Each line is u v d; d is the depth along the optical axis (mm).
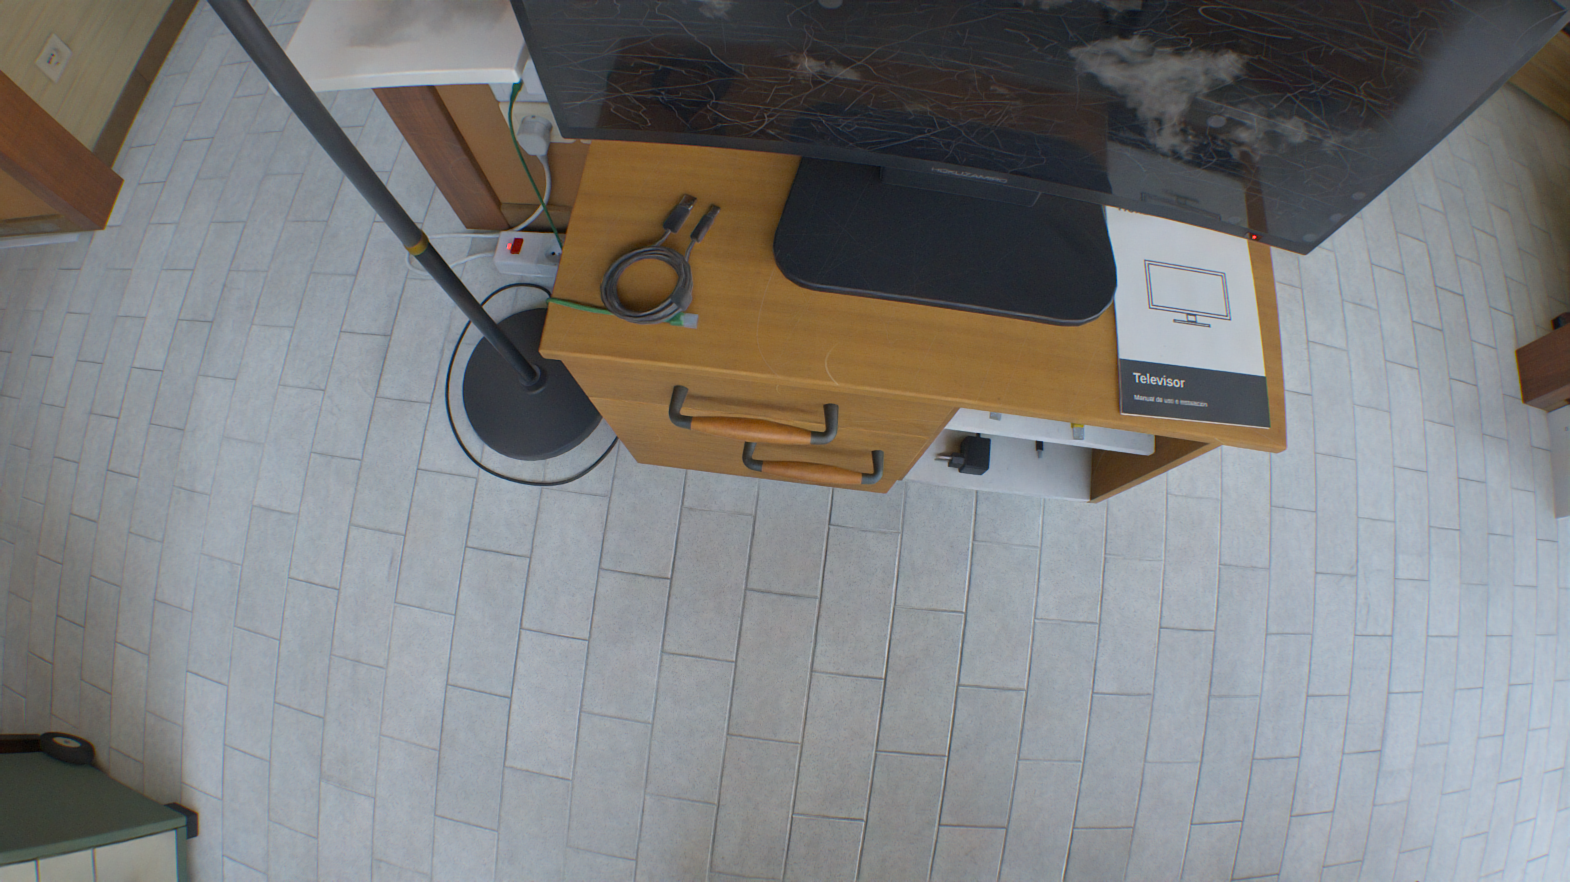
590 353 621
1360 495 1126
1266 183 510
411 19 536
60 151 1036
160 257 1212
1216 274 641
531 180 907
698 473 1127
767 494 1122
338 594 1080
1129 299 634
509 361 1023
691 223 646
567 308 629
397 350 1166
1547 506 1122
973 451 1020
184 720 1022
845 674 1067
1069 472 1054
